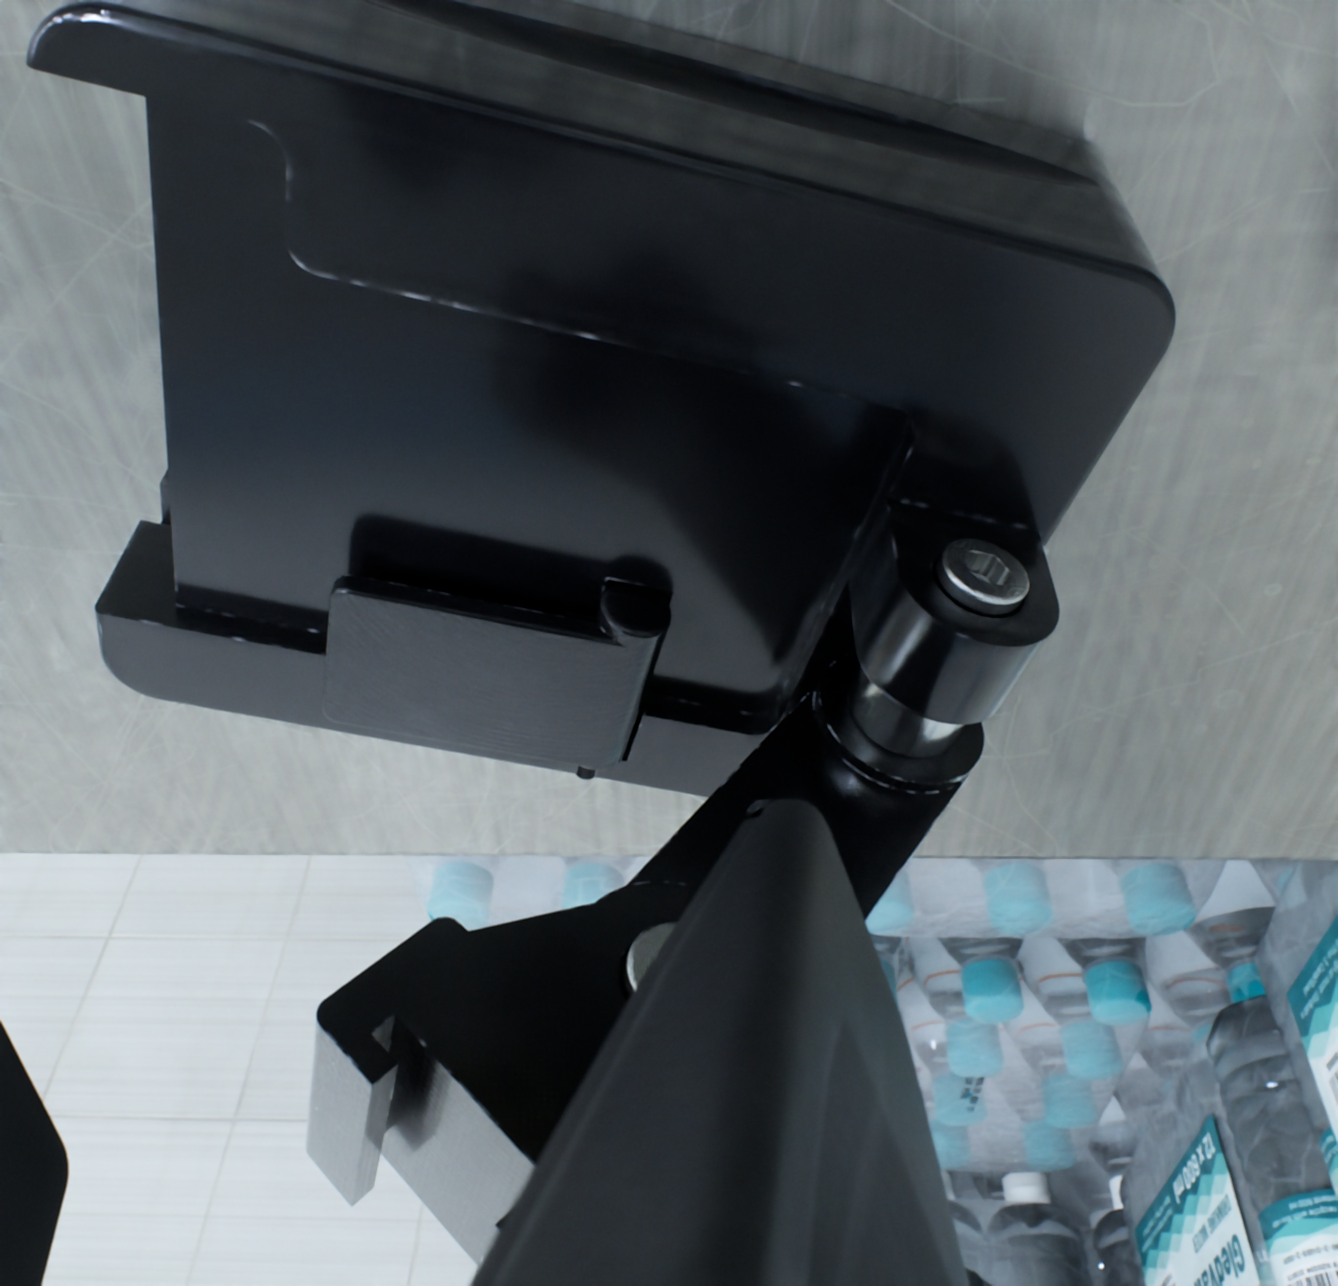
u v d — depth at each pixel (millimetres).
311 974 1347
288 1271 1130
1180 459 147
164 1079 1269
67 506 159
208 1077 1268
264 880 1438
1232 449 146
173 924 1401
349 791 201
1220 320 134
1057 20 113
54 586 170
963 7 112
